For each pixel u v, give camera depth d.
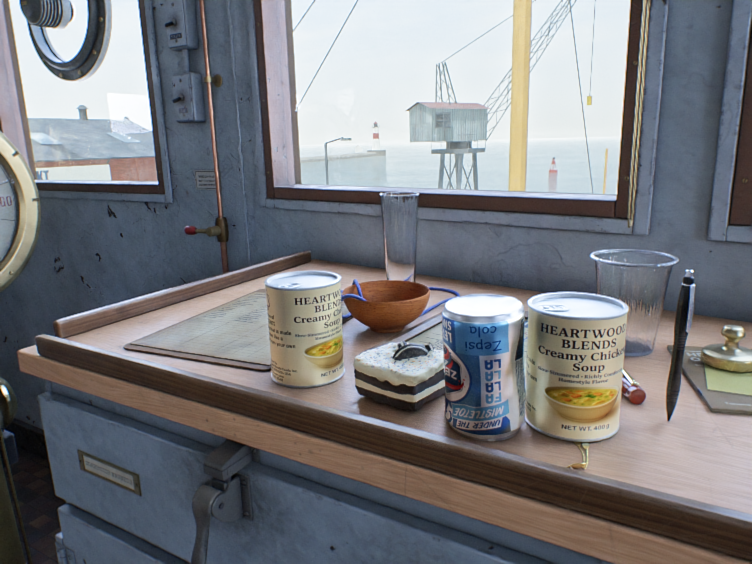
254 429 0.537
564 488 0.391
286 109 1.321
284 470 0.557
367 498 0.510
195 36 1.358
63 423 0.723
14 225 0.984
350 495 0.514
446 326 0.481
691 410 0.531
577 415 0.474
